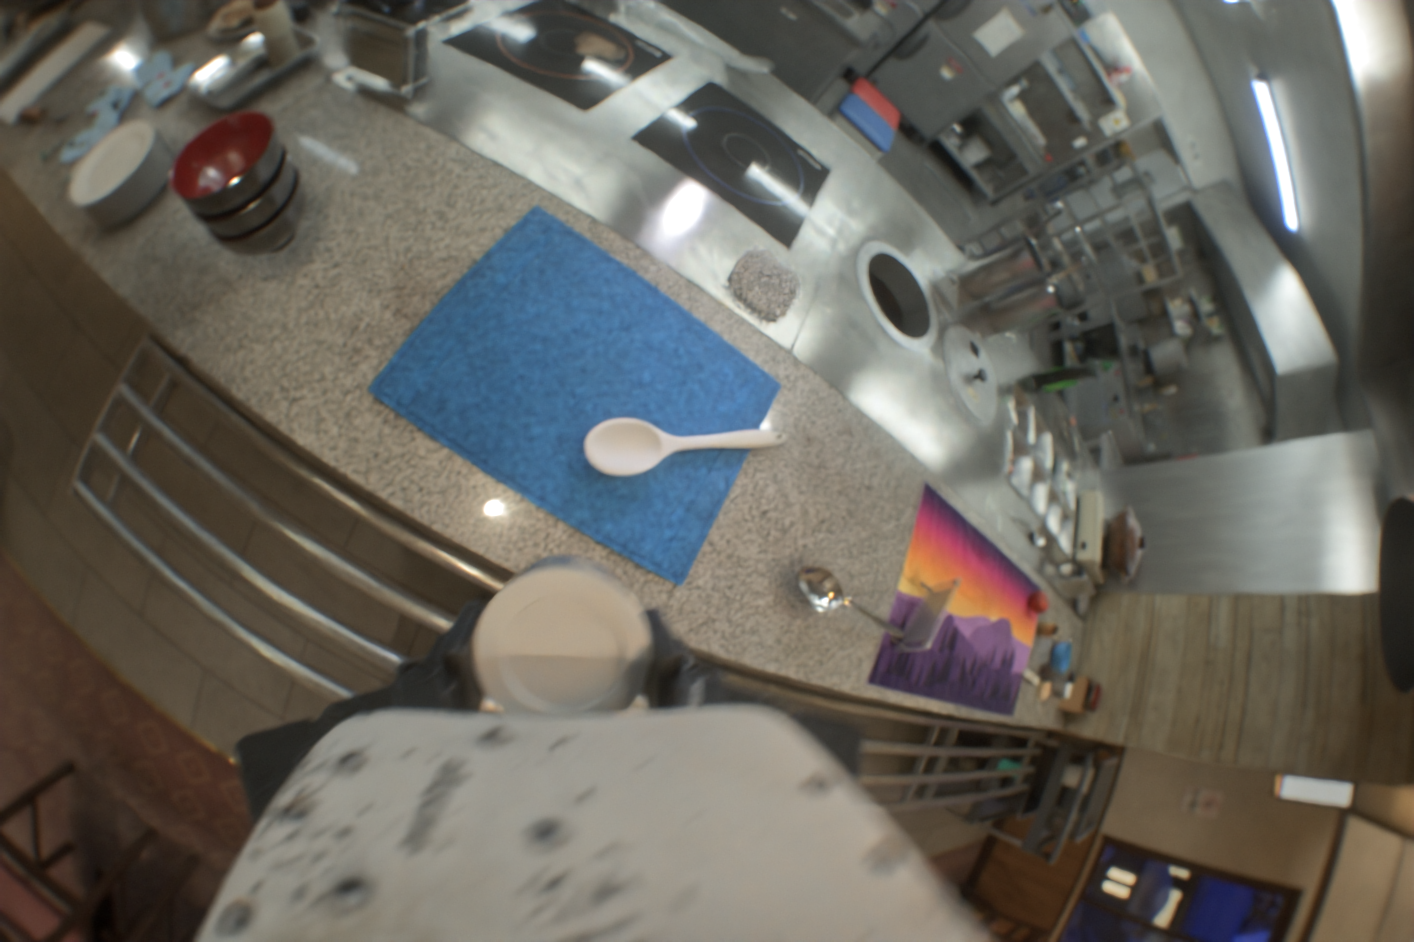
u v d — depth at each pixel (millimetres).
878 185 829
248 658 619
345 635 333
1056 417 1177
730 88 655
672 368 504
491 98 424
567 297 452
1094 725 958
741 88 671
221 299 246
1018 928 1248
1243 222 1414
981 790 1254
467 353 391
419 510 353
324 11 268
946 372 813
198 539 248
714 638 485
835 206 726
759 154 651
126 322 451
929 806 732
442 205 389
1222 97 1036
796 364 605
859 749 82
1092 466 1387
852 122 1409
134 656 390
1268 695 472
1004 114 2146
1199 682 704
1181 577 925
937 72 2004
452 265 392
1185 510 1001
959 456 791
